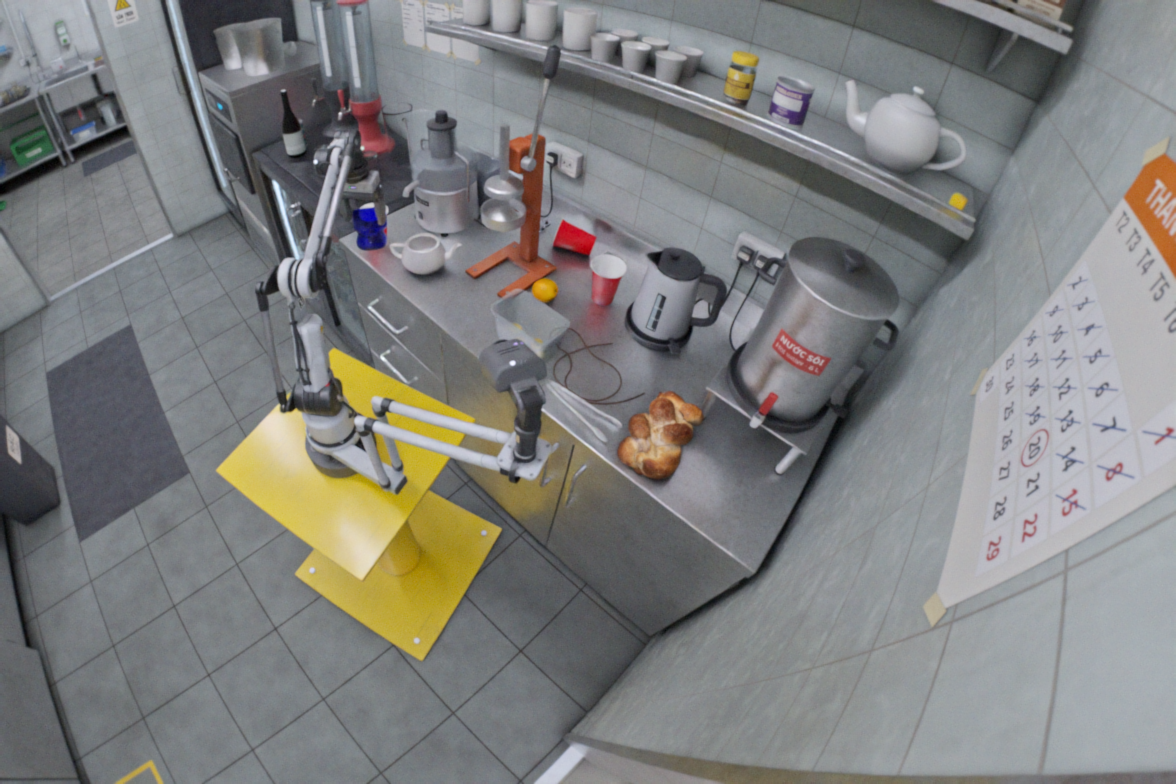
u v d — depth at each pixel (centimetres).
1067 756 8.1
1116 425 15.9
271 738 109.3
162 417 198.6
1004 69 55.5
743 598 77.8
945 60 63.0
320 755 107.4
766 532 82.0
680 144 116.4
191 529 161.0
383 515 93.9
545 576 155.8
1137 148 22.2
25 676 94.6
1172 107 18.2
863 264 69.8
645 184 130.7
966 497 29.4
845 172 70.5
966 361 45.8
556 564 159.1
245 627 136.0
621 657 133.2
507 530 169.2
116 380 212.2
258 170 206.1
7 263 222.3
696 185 118.7
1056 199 36.5
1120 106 26.3
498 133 165.1
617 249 147.8
